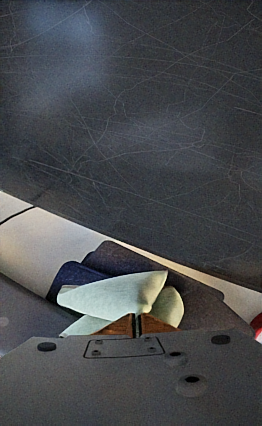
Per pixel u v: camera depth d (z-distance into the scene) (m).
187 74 0.112
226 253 0.219
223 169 0.152
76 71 0.139
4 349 0.170
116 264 0.268
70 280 0.248
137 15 0.091
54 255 0.341
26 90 0.171
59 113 0.178
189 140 0.148
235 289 0.312
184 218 0.209
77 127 0.182
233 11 0.071
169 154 0.164
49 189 0.279
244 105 0.112
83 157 0.208
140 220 0.242
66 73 0.143
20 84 0.168
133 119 0.154
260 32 0.075
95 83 0.142
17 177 0.296
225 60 0.096
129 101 0.143
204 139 0.142
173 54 0.105
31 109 0.187
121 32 0.104
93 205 0.261
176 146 0.156
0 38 0.133
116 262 0.269
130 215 0.244
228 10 0.071
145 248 0.283
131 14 0.092
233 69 0.098
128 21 0.096
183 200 0.193
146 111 0.144
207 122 0.131
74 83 0.148
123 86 0.136
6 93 0.183
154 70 0.118
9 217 0.389
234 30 0.080
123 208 0.240
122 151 0.182
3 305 0.206
